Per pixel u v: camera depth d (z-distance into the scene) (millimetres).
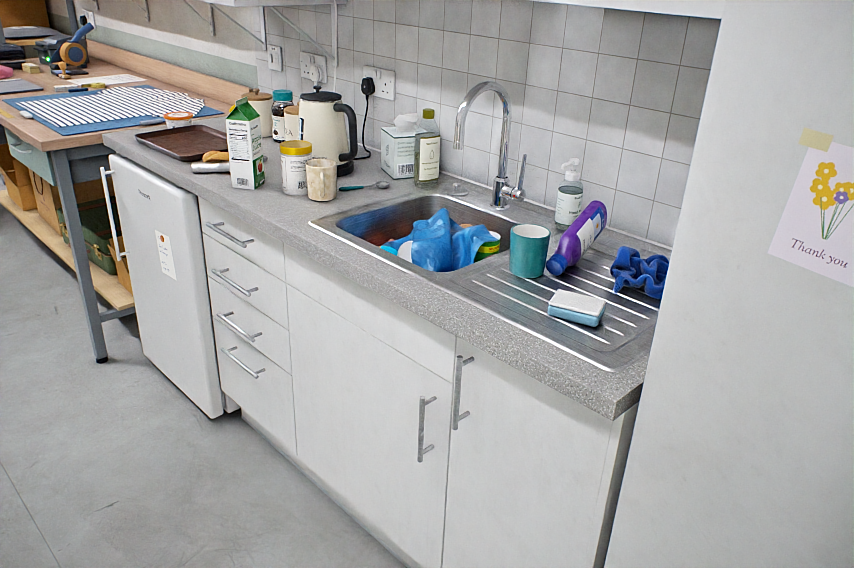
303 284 1672
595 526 1172
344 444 1757
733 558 992
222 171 1931
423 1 1881
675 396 984
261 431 2293
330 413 1763
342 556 1857
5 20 3928
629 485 1096
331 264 1477
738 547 981
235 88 2729
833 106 733
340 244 1509
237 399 2195
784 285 826
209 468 2148
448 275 1380
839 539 868
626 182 1585
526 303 1290
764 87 777
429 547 1599
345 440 1746
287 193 1795
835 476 848
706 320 914
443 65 1896
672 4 1074
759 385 886
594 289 1361
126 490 2050
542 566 1316
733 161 827
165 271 2204
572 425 1150
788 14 739
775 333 851
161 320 2373
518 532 1339
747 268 853
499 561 1413
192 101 2786
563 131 1670
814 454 859
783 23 745
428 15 1882
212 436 2286
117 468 2133
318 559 1845
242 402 2172
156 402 2443
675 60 1419
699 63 1385
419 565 1785
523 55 1691
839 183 749
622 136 1558
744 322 876
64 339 2801
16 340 2781
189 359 2282
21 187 3442
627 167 1572
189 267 2052
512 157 1811
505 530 1368
